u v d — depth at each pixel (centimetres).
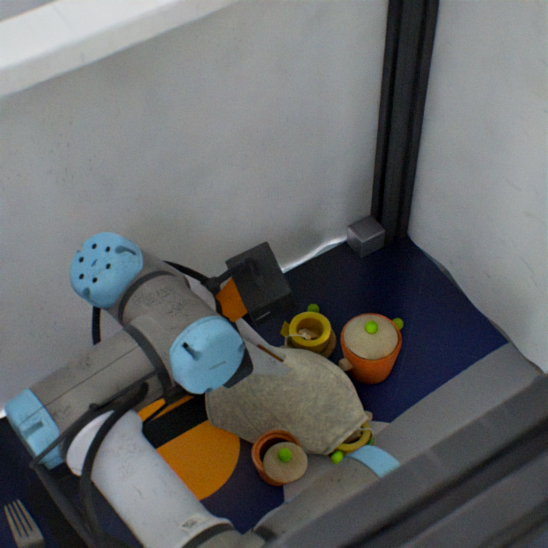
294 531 31.1
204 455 109.6
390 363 111.2
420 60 104.6
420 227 125.9
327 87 105.8
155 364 71.1
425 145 115.1
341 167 117.7
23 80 44.6
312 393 107.4
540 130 94.5
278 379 104.0
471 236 116.1
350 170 119.1
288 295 85.7
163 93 92.0
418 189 121.7
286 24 94.9
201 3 47.5
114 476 65.0
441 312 122.0
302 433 107.8
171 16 47.0
